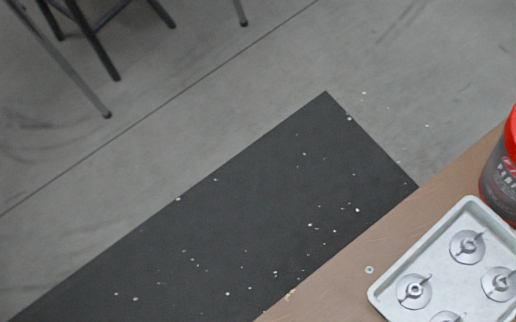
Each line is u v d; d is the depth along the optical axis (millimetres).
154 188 1384
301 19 1541
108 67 1427
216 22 1539
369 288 377
